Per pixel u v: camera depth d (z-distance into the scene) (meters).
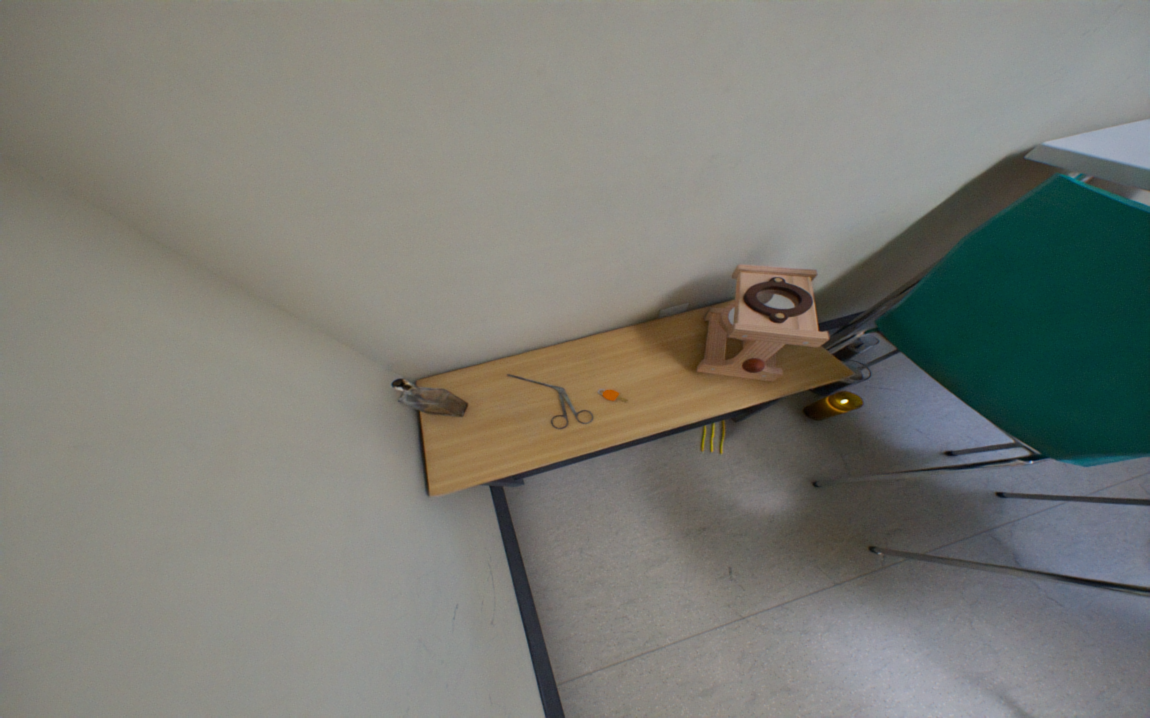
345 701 0.261
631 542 0.791
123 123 0.214
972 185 0.563
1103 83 0.427
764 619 0.682
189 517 0.219
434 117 0.258
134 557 0.187
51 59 0.183
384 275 0.388
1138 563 0.688
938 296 0.448
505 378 0.614
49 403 0.183
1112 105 0.473
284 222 0.300
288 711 0.223
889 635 0.651
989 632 0.642
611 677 0.647
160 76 0.200
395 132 0.260
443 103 0.251
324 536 0.310
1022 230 0.340
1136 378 0.309
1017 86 0.392
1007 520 0.755
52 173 0.226
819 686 0.616
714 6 0.243
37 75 0.187
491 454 0.521
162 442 0.223
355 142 0.258
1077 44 0.361
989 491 0.795
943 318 0.451
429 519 0.493
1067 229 0.307
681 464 0.899
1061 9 0.319
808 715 0.594
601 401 0.565
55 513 0.168
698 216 0.445
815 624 0.671
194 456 0.238
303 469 0.321
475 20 0.215
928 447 0.872
